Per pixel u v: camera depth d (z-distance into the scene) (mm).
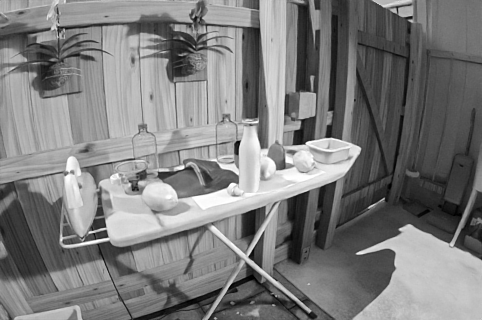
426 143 2203
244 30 1097
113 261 1064
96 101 859
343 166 950
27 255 824
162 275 1189
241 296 1389
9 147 709
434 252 1608
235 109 1196
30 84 702
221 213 654
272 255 1457
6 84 647
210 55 1051
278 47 1071
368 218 2153
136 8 798
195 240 1285
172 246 1219
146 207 656
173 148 1046
